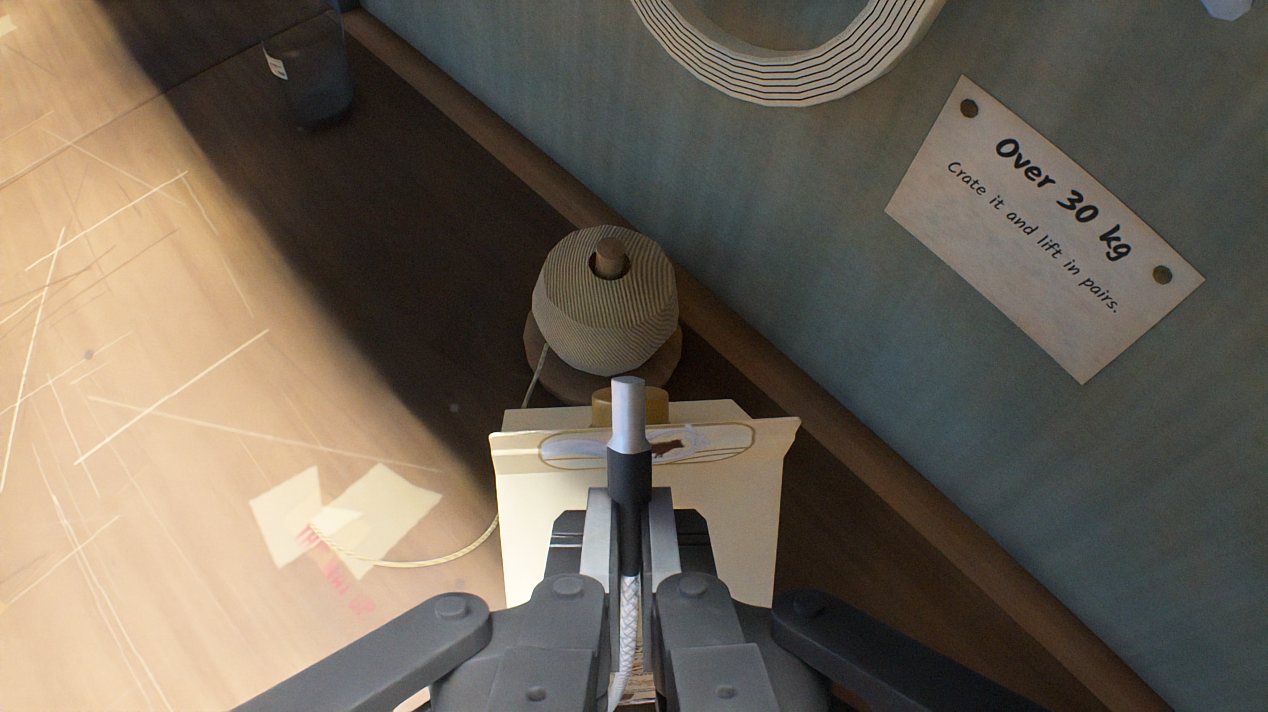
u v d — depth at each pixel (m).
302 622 0.377
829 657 0.102
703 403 0.231
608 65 0.454
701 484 0.184
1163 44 0.211
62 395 0.428
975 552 0.435
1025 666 0.397
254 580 0.385
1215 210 0.229
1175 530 0.320
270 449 0.428
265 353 0.463
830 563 0.425
